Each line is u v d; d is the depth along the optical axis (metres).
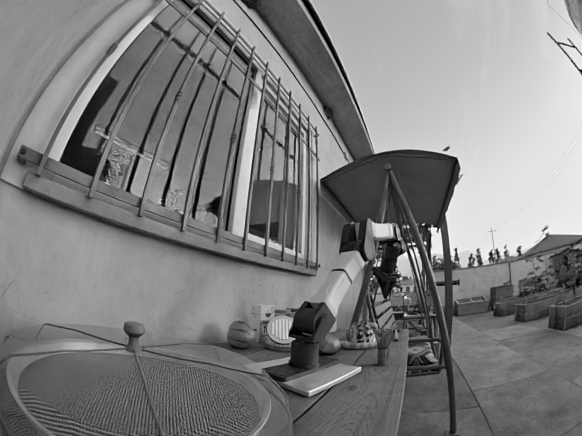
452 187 1.412
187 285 0.657
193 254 0.696
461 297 5.991
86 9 0.208
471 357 1.810
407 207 1.262
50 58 0.221
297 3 1.167
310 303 0.532
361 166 1.584
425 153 1.292
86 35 0.355
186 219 0.626
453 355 2.089
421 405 1.128
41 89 0.283
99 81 0.430
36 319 0.265
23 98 0.201
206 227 0.704
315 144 1.677
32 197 0.298
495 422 0.519
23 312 0.240
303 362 0.434
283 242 1.082
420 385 1.499
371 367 0.469
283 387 0.366
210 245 0.711
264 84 1.097
